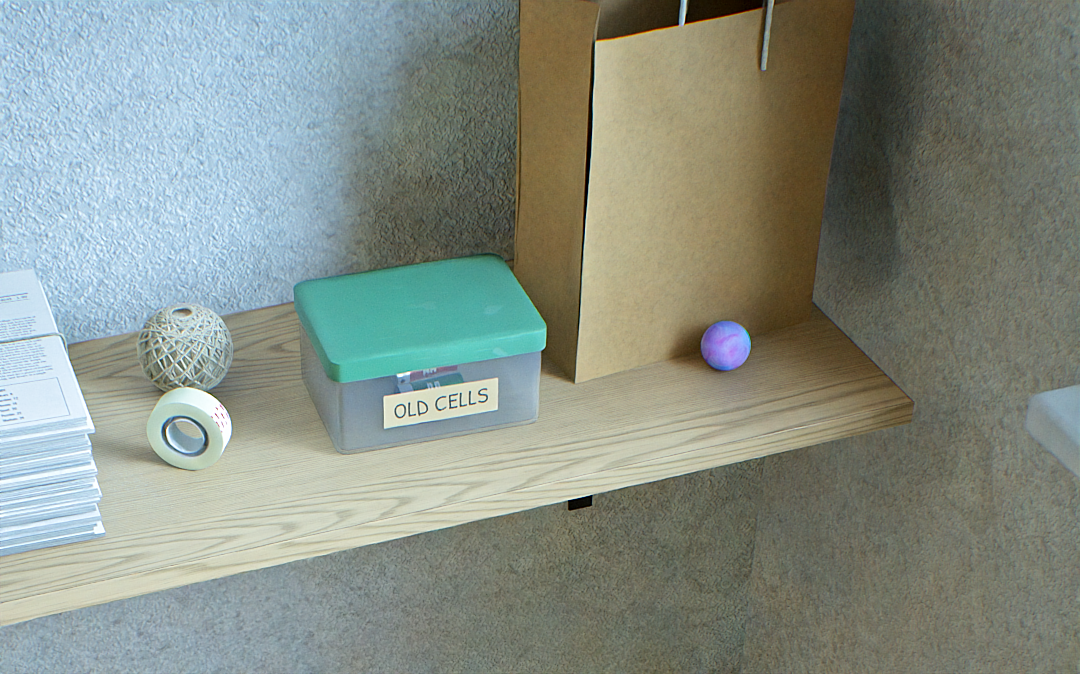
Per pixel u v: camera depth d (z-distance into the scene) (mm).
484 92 1679
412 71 1648
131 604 1854
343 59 1622
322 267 1721
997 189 1558
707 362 1639
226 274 1696
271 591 1897
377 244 1726
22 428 1416
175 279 1683
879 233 1723
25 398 1441
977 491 1672
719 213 1599
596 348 1625
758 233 1623
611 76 1488
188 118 1608
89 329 1683
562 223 1617
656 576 2044
